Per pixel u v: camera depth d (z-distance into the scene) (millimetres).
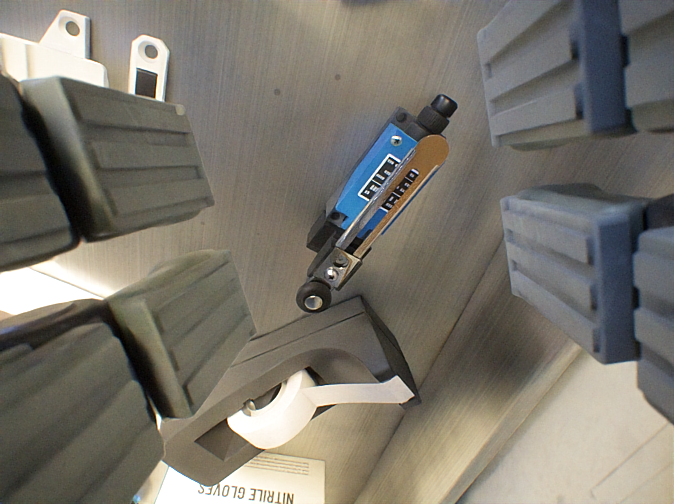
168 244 217
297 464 319
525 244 59
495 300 211
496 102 58
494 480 204
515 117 51
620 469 138
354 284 234
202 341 55
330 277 177
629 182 141
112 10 159
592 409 155
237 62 170
